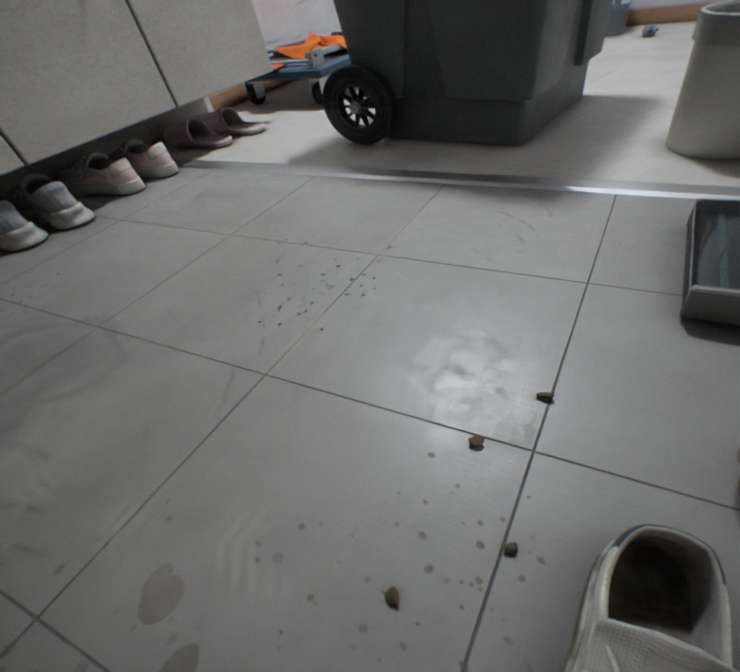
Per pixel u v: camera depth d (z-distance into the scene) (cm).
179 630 32.8
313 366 52.6
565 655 28.9
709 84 74.8
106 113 94.0
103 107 93.2
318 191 93.2
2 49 76.5
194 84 110.2
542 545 34.2
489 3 79.8
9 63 77.8
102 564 37.3
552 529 35.0
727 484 36.0
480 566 33.6
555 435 41.5
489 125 98.6
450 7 83.5
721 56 71.2
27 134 82.9
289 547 36.5
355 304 61.0
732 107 74.7
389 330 55.9
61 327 65.6
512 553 33.8
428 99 101.6
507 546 33.9
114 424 49.4
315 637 31.4
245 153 119.6
